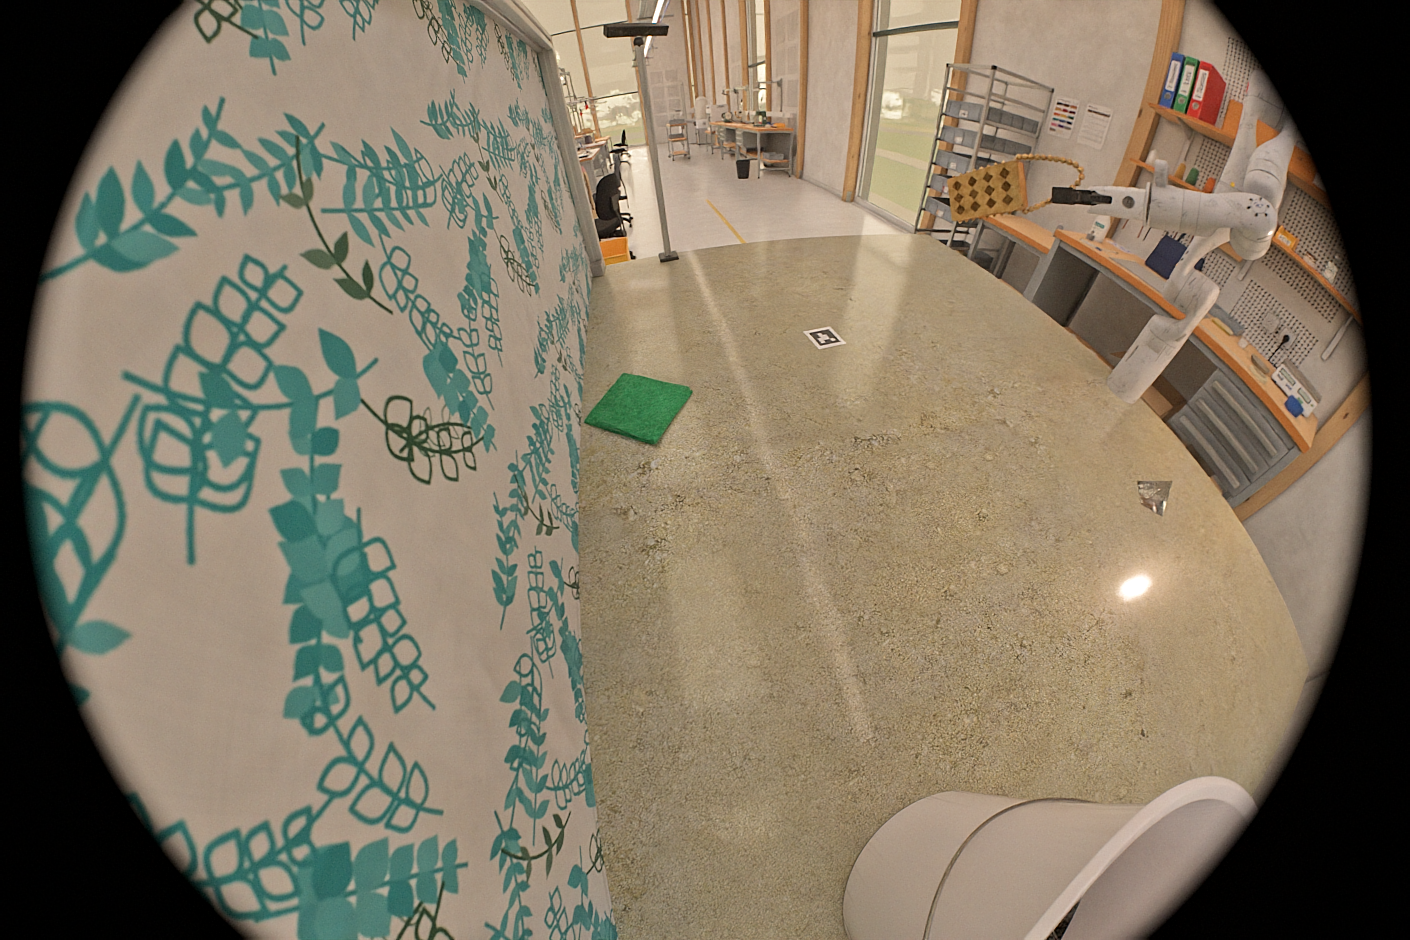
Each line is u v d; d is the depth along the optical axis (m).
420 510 0.178
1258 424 0.468
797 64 4.188
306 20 0.061
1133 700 0.211
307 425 0.109
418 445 0.188
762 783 0.263
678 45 9.386
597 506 0.494
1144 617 0.268
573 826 0.205
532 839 0.154
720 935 0.162
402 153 0.173
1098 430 0.482
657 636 0.373
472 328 0.277
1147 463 0.415
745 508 0.473
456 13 0.208
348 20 0.088
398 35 0.137
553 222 0.613
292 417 0.101
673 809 0.252
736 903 0.184
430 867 0.080
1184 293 0.325
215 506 0.062
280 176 0.084
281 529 0.088
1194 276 0.299
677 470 0.523
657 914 0.179
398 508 0.160
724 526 0.458
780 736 0.292
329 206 0.118
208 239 0.057
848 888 0.176
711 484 0.503
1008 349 0.652
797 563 0.416
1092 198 0.329
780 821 0.236
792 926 0.162
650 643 0.368
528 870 0.133
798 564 0.415
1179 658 0.212
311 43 0.072
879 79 3.008
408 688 0.127
